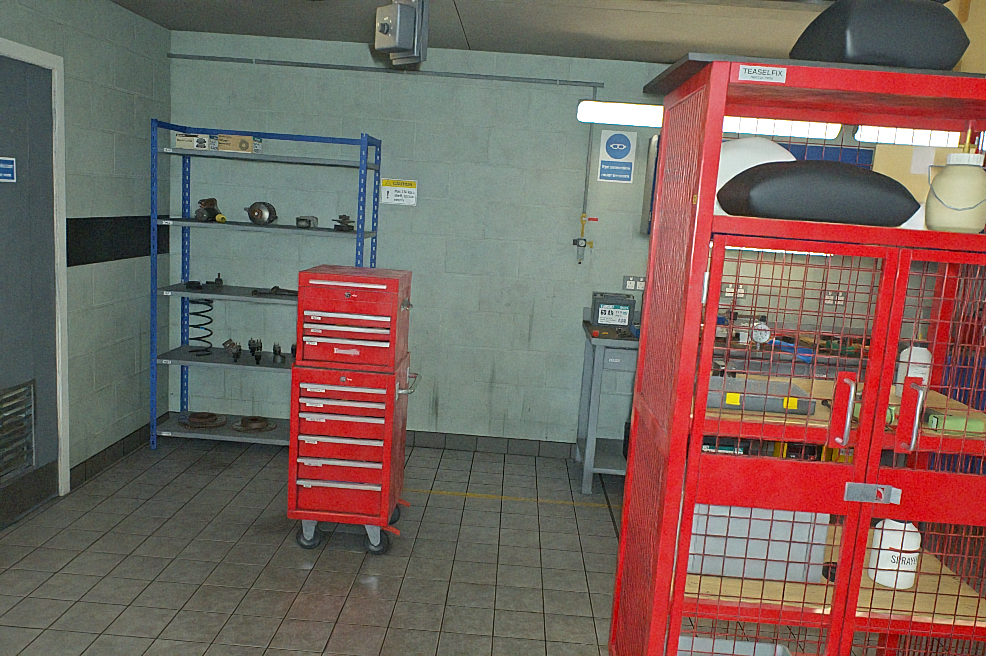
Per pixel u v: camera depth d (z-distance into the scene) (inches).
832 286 190.18
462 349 195.69
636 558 88.50
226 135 177.62
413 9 65.67
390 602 122.91
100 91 157.52
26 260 138.02
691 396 72.50
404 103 186.90
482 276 192.74
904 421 71.32
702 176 69.39
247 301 177.70
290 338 196.71
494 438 198.66
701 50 166.00
